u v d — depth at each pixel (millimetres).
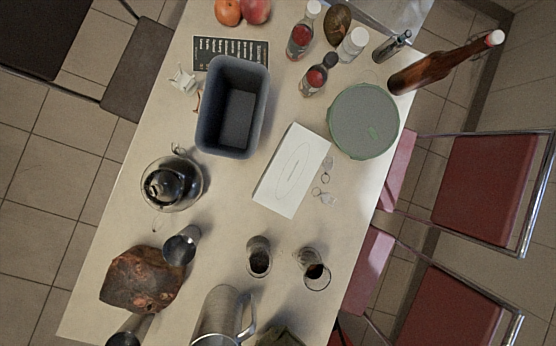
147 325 506
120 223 543
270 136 589
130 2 1225
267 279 594
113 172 1226
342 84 614
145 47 806
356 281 931
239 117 573
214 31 565
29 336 1183
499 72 1403
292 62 594
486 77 1479
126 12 1223
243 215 583
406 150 953
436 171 1497
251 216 585
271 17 584
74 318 532
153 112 549
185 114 559
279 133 592
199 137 436
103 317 541
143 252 515
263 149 587
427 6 697
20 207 1168
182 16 554
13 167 1161
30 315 1182
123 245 544
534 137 599
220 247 576
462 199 713
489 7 1463
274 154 553
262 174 579
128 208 544
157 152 551
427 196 1491
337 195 617
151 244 553
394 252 1464
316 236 610
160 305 484
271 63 586
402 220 1468
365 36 523
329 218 615
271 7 584
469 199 694
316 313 614
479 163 700
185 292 566
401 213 923
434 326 699
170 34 817
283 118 593
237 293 569
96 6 1202
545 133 586
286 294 602
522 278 961
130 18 1226
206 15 562
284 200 524
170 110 554
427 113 1481
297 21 594
